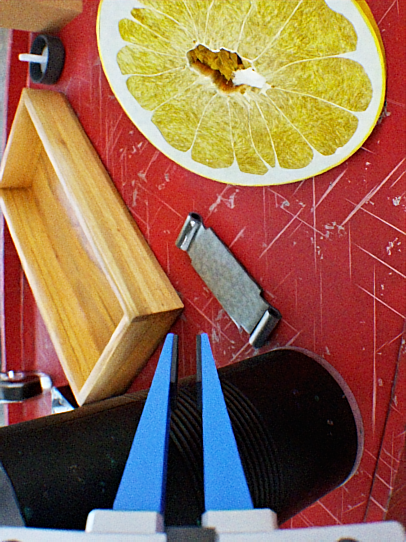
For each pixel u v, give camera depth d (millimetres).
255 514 110
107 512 109
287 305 335
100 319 506
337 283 304
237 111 275
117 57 277
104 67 285
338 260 303
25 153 593
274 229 341
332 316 307
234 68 266
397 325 274
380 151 278
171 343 191
